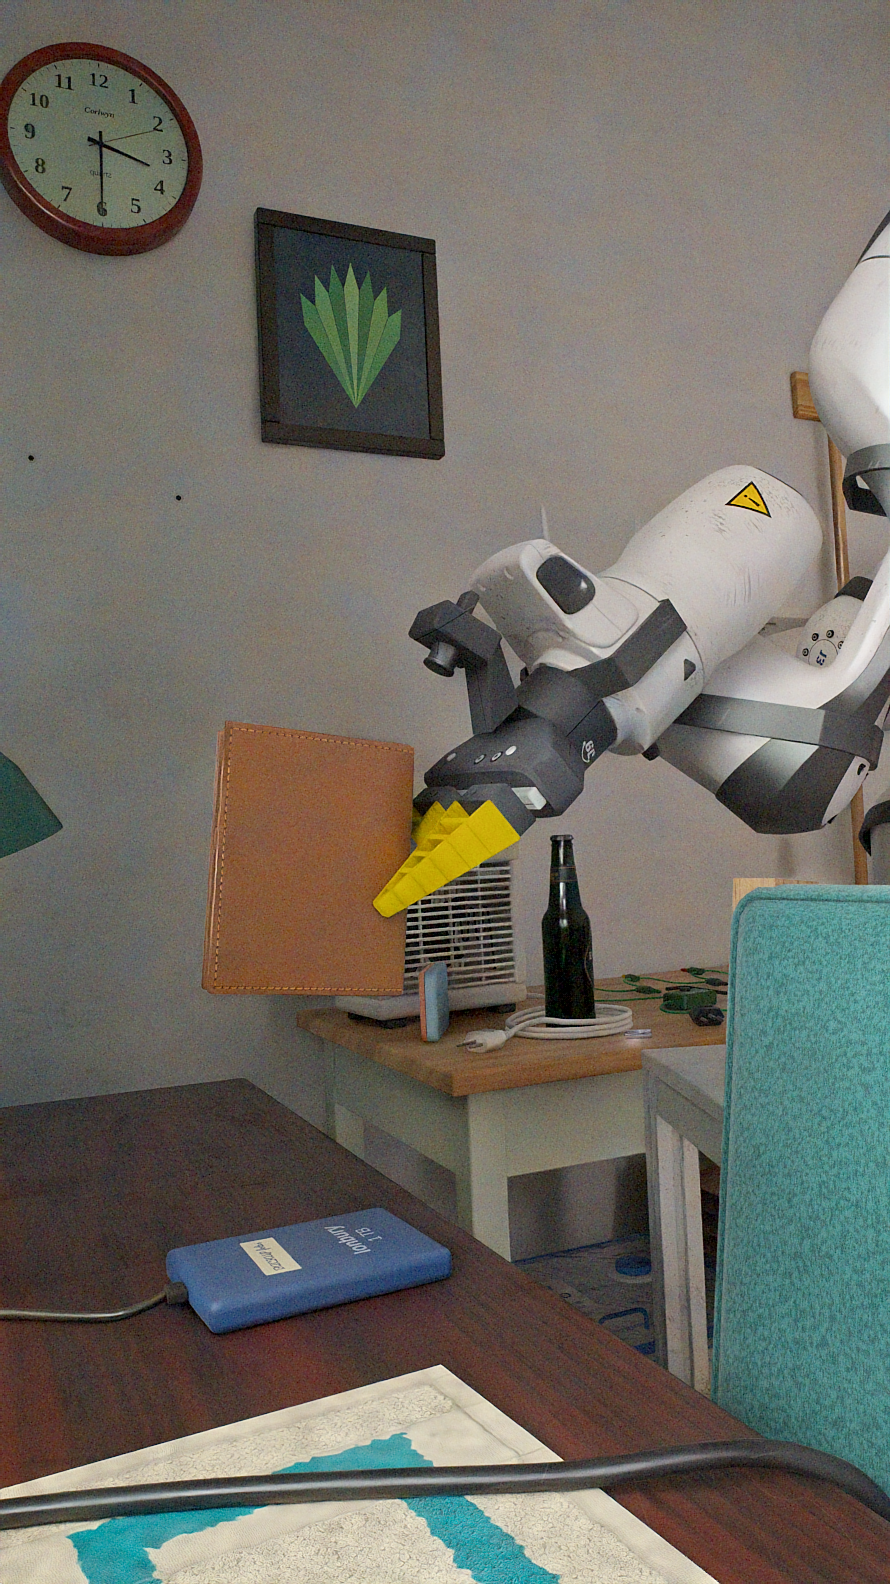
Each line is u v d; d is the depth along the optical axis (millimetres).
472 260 1817
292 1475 331
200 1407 399
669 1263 1030
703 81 2029
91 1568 302
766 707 636
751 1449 329
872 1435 521
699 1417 376
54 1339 461
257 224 1650
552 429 1861
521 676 628
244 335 1657
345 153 1738
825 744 623
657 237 1968
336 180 1729
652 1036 1266
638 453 1927
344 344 1697
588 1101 1214
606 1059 1184
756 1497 329
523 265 1855
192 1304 480
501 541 1811
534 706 570
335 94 1736
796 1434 562
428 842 553
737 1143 625
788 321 2078
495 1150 1161
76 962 1517
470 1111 1152
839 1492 329
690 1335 1030
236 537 1637
